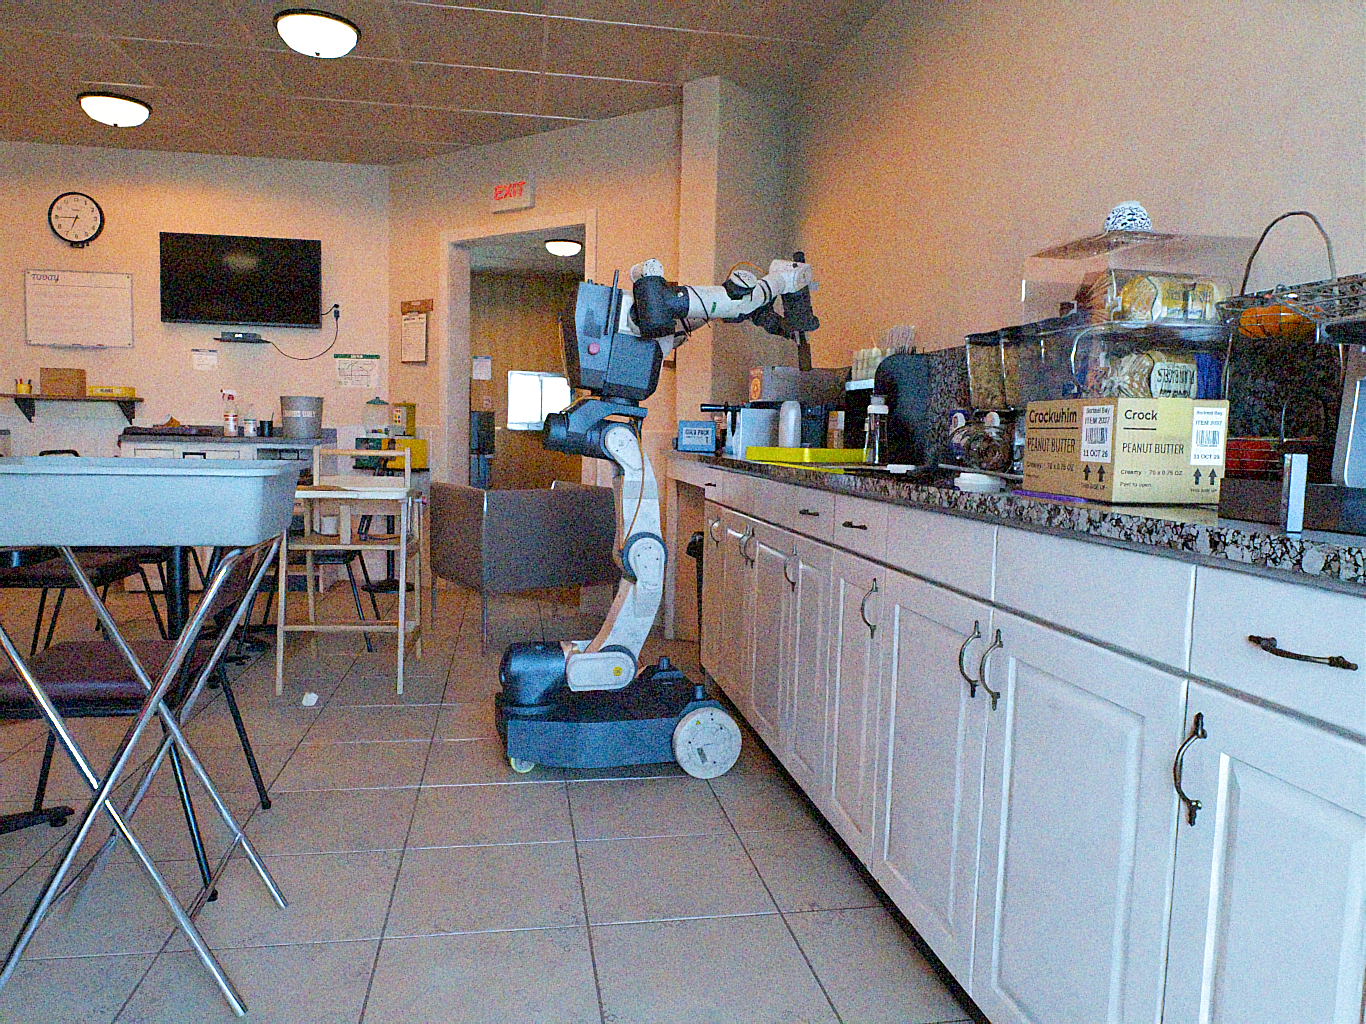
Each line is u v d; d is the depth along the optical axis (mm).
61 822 2298
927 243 3133
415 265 5823
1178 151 1946
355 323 5961
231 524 1522
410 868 2137
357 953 1785
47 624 4541
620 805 2530
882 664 1845
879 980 1740
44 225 5603
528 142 5241
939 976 1752
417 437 5889
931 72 3111
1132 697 1101
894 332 3152
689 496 4490
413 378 5889
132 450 5319
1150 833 1067
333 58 4185
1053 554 1266
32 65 4325
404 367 5931
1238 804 939
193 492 1500
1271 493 1001
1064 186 2352
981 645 1458
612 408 2784
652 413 4858
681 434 4000
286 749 2893
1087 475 1317
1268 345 1685
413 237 5820
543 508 4197
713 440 4005
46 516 1463
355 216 5906
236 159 5758
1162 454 1257
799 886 2099
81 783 2575
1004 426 2595
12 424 5661
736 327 4533
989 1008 1418
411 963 1757
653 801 2563
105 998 1619
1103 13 2197
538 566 4203
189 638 1477
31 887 1995
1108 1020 1137
